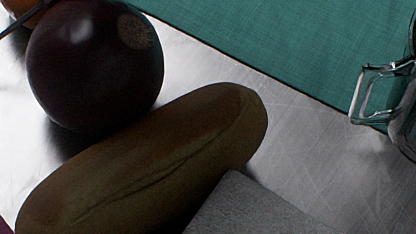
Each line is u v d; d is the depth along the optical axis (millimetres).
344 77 591
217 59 594
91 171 491
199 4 608
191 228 477
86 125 524
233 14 606
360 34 604
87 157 516
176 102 532
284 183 562
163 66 534
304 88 587
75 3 515
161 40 598
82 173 495
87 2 513
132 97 516
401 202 560
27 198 513
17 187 554
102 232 487
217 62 593
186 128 493
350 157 570
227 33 600
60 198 484
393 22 608
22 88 580
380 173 567
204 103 507
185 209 514
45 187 506
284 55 595
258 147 520
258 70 591
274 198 485
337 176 565
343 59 596
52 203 484
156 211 497
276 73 590
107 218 485
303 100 585
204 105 504
